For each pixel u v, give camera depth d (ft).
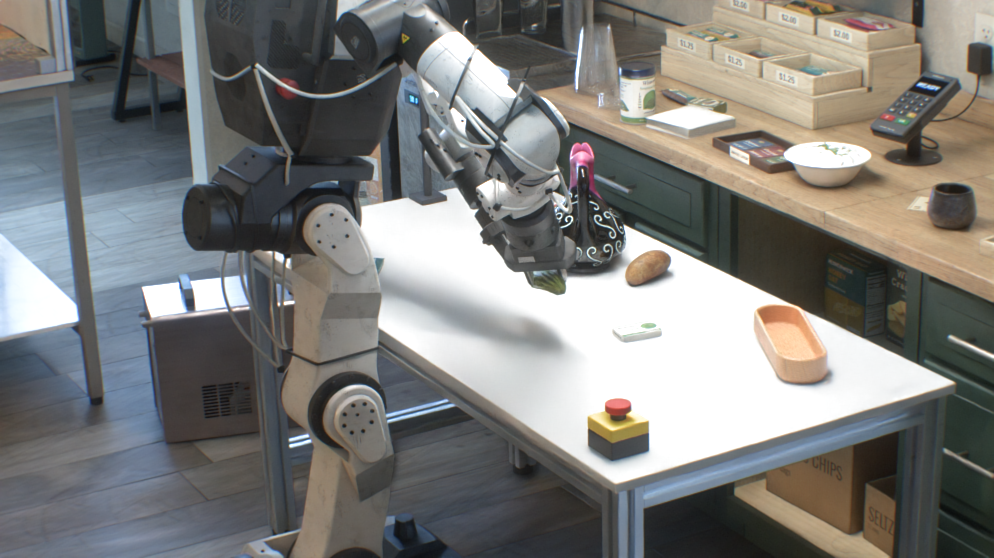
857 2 14.213
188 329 15.479
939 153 12.728
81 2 27.084
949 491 11.431
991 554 11.223
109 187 22.173
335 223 10.852
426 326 11.763
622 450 9.997
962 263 10.822
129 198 21.772
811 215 11.827
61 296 16.892
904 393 10.643
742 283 12.268
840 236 11.629
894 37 13.442
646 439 10.053
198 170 20.697
